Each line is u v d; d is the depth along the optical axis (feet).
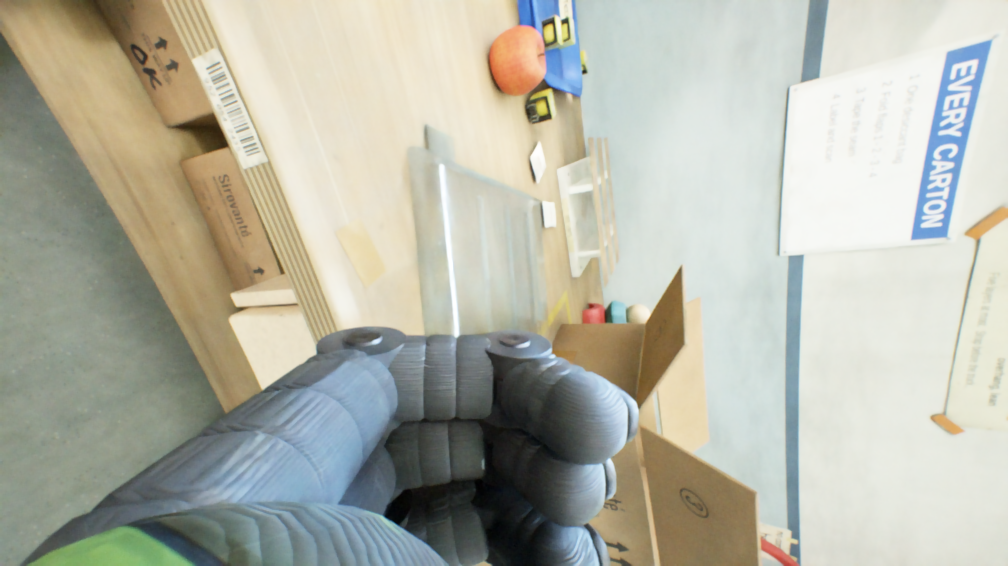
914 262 2.544
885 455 3.031
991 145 2.262
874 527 3.268
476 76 1.353
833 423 3.074
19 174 2.258
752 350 3.083
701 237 2.911
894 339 2.731
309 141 0.731
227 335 2.454
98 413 2.461
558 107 2.274
